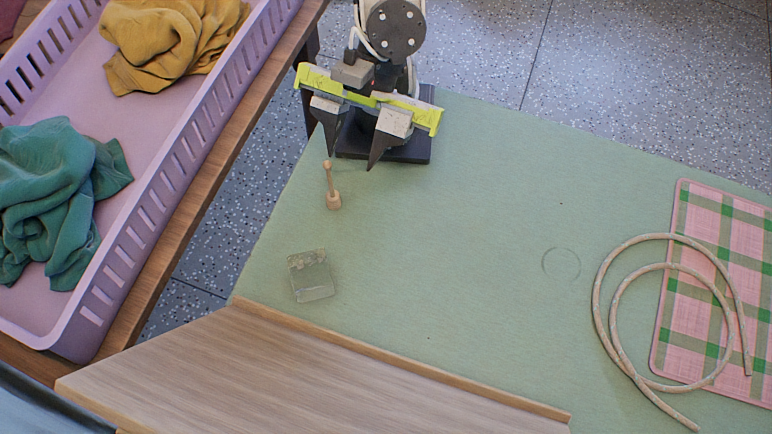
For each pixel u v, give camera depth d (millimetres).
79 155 695
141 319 713
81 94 868
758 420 678
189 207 780
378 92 669
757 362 712
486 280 775
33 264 732
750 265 779
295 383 566
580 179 848
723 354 719
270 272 780
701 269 777
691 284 767
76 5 877
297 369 602
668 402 695
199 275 1591
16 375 886
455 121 896
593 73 1935
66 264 699
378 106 684
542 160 863
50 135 698
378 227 811
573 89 1900
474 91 1891
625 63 1960
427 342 736
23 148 694
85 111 852
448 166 858
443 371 699
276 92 1888
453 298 764
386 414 559
